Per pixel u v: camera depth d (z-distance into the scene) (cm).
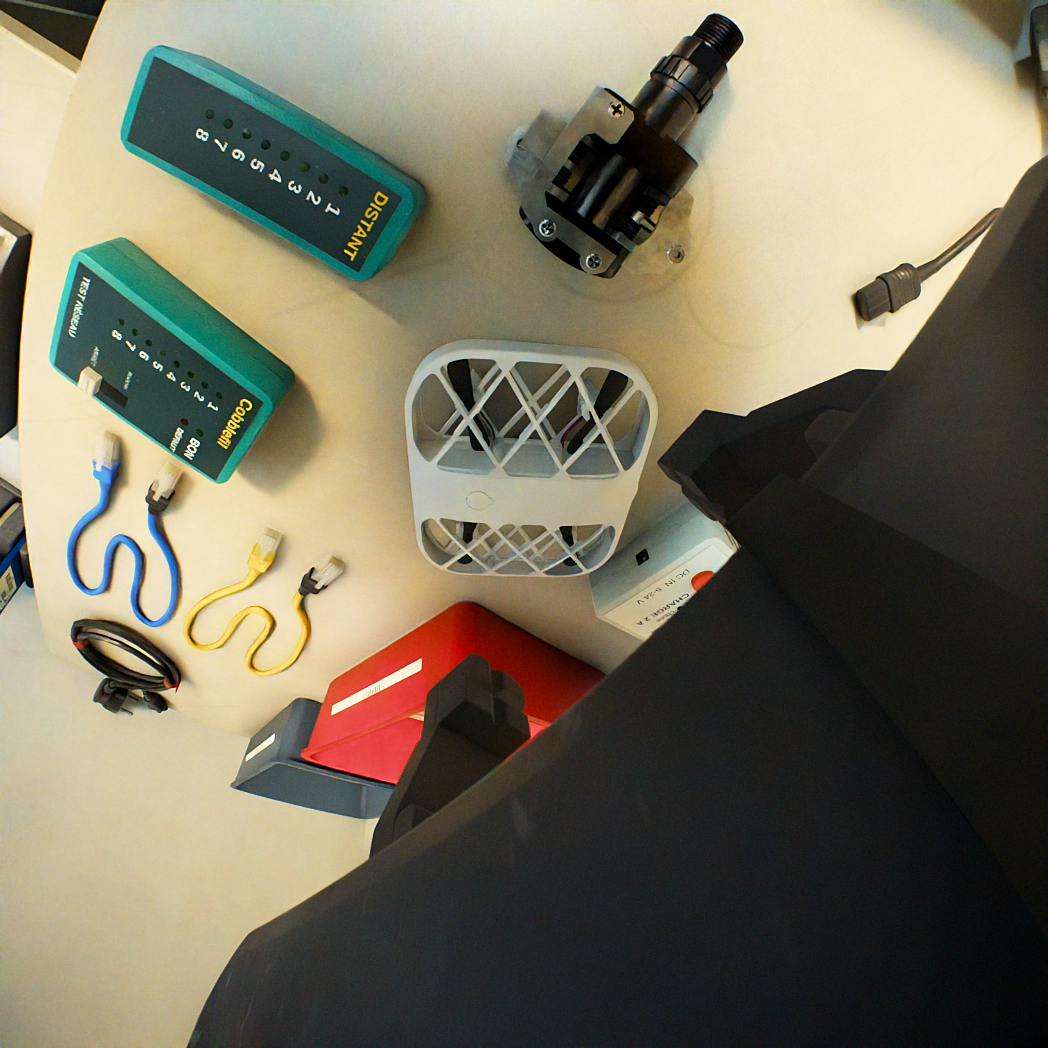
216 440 16.2
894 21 7.6
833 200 12.7
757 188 12.7
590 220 12.1
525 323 16.5
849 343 16.9
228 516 22.7
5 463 28.9
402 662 28.5
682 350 17.4
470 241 14.2
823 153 11.5
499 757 8.3
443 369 17.7
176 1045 22.1
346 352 16.8
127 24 6.9
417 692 24.9
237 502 22.0
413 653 28.2
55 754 32.2
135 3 6.5
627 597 24.0
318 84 9.9
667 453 8.1
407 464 21.0
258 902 39.4
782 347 17.2
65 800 30.4
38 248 11.3
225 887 37.9
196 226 12.5
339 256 11.9
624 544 25.7
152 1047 20.4
